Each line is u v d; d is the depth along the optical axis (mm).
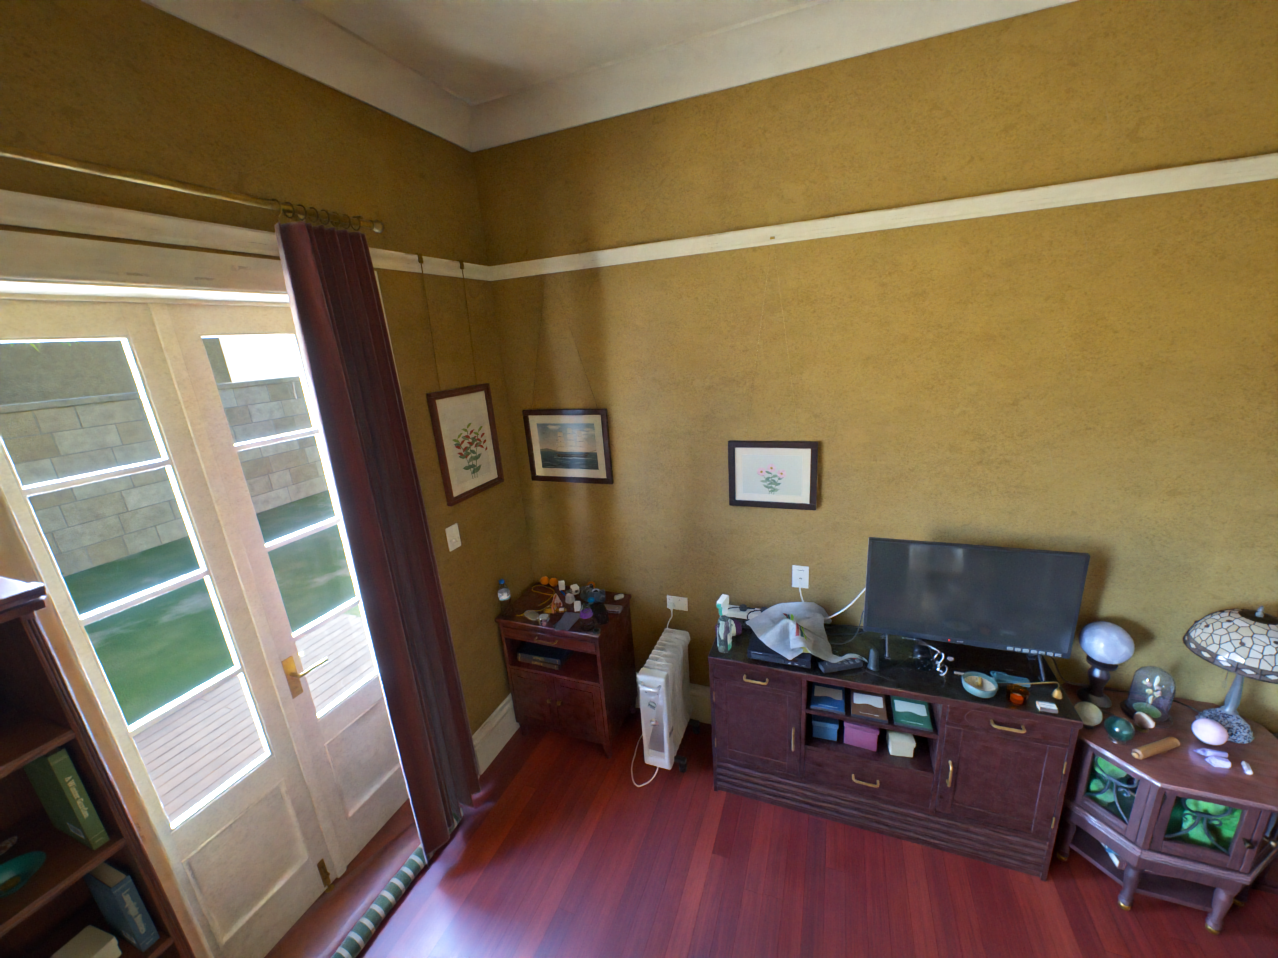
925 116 1731
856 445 2121
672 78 1953
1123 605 1934
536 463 2735
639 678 2321
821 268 1979
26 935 1107
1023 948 1725
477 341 2456
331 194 1730
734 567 2494
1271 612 1776
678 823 2252
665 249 2158
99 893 1083
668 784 2451
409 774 1988
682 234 2132
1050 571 1826
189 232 1344
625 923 1883
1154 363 1698
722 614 2142
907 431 2034
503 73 1946
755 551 2428
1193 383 1677
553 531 2843
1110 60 1534
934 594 1998
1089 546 1919
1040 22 1565
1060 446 1861
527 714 2730
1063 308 1744
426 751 2015
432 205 2156
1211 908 1713
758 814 2267
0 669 1015
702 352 2245
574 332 2444
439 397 2209
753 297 2101
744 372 2203
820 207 1921
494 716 2678
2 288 1136
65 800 984
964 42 1642
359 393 1689
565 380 2538
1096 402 1785
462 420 2359
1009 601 1905
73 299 1300
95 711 1209
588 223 2265
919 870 1991
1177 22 1464
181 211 1340
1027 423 1878
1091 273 1691
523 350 2576
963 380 1913
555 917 1919
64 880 958
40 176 1103
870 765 2052
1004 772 1861
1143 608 1913
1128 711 1882
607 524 2696
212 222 1407
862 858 2051
